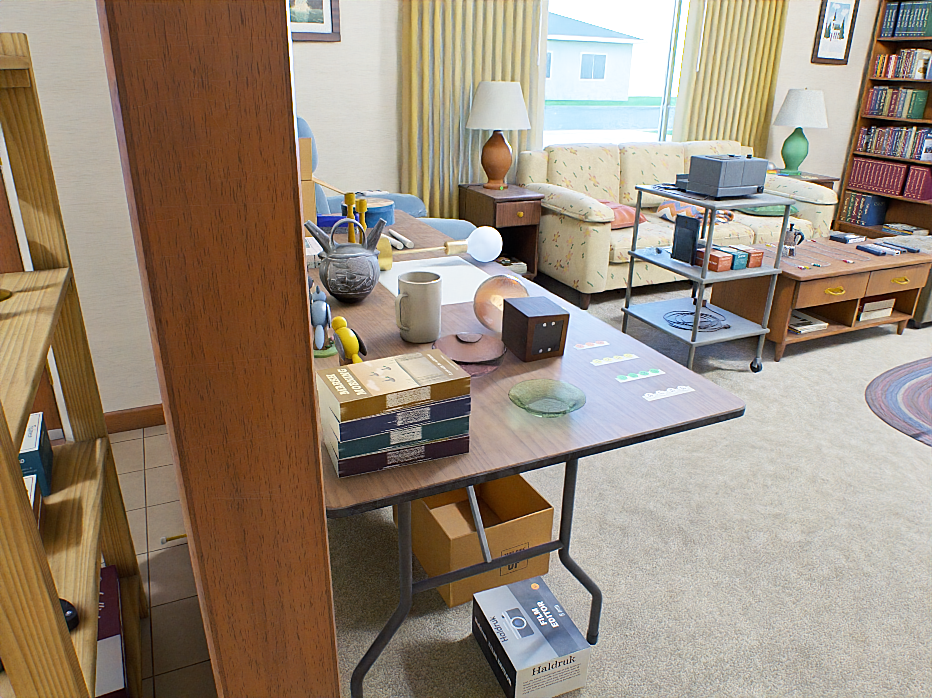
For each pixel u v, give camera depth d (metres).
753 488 2.208
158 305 0.567
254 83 0.530
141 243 0.544
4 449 0.643
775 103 5.233
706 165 2.674
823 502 2.141
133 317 2.342
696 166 2.725
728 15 4.573
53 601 0.730
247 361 0.612
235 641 0.720
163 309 0.564
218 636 0.708
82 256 2.202
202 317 0.580
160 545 1.882
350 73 3.809
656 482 2.232
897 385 2.955
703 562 1.869
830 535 1.982
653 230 3.925
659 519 2.045
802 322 3.279
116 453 2.321
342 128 3.903
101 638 1.324
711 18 4.551
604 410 1.121
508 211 3.799
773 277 2.892
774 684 1.487
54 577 1.030
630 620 1.665
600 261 3.679
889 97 5.360
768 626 1.648
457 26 3.810
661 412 1.118
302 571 0.724
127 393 2.428
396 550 1.894
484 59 3.967
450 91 3.938
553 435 1.041
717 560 1.876
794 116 4.714
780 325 3.113
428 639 1.596
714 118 4.839
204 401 0.608
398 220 2.468
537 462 0.978
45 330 0.973
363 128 3.955
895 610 1.698
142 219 0.537
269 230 0.578
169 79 0.504
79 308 1.329
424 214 3.607
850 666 1.534
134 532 1.931
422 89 3.869
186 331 0.579
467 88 3.969
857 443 2.491
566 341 1.402
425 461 0.964
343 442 0.901
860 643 1.597
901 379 3.018
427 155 4.011
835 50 5.273
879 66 5.397
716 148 4.630
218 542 0.667
